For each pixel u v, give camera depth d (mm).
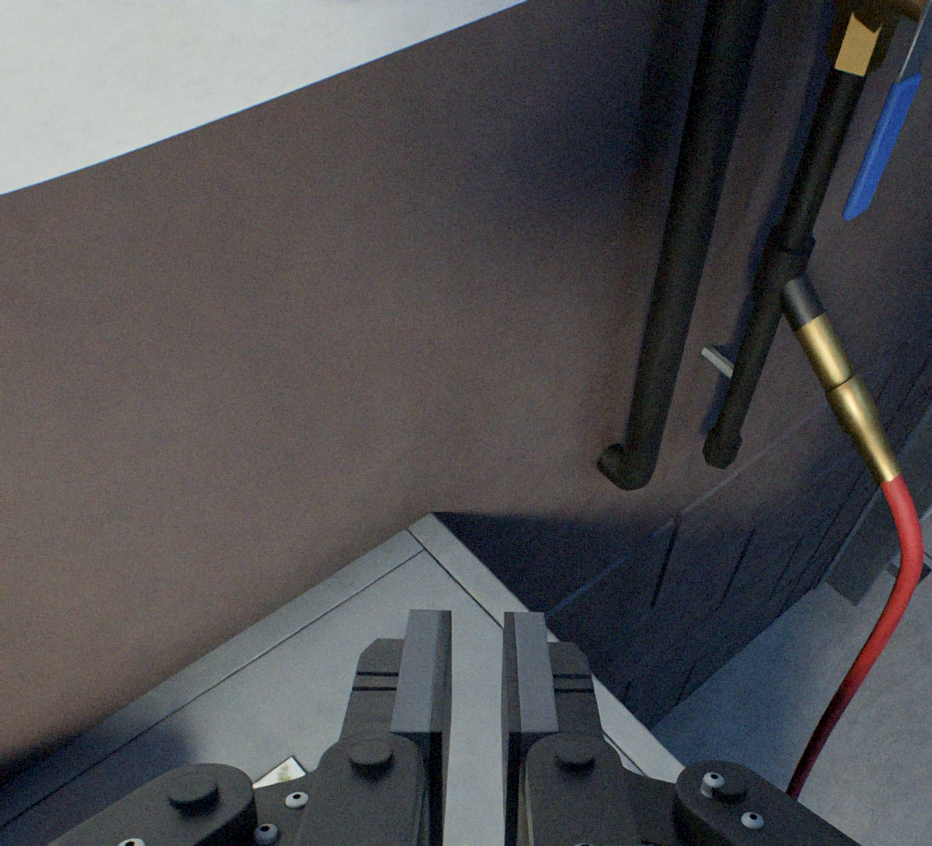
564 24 365
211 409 374
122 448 355
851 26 437
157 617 442
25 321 292
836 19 446
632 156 455
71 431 333
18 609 375
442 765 113
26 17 243
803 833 98
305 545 486
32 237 276
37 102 255
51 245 282
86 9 250
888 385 1128
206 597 458
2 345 292
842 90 466
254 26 280
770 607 1658
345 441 449
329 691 490
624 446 692
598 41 384
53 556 369
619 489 744
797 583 1689
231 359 363
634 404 597
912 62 437
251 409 390
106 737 465
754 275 648
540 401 556
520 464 593
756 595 1479
